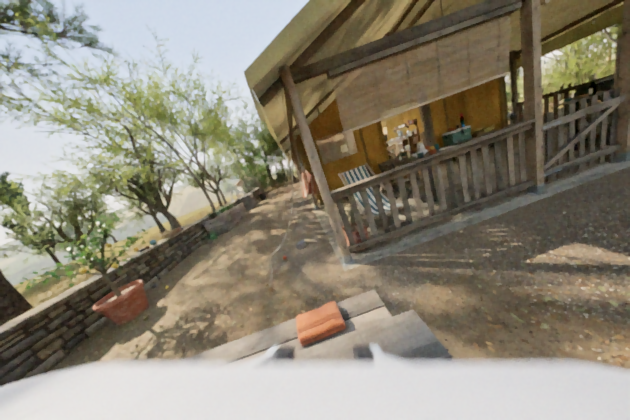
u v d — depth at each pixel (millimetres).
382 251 2020
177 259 4354
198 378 54
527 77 1796
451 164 1944
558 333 891
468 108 4715
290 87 1579
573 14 3343
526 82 1815
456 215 2199
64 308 2325
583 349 812
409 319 530
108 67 5904
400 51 1638
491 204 2158
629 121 1945
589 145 2045
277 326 1020
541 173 1991
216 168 13921
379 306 918
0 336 1823
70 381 54
